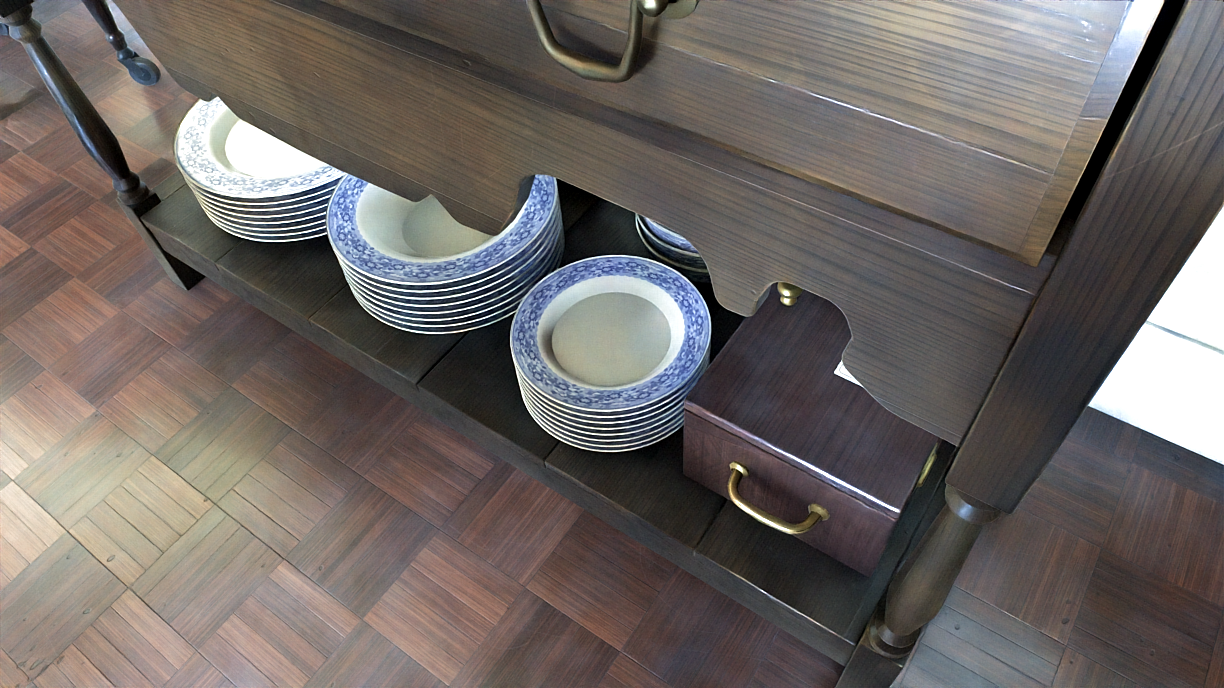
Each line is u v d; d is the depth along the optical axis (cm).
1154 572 79.4
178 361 102.6
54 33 154.6
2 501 91.4
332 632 80.3
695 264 82.0
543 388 70.3
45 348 105.2
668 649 77.6
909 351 37.8
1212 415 82.5
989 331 34.2
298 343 103.4
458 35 39.0
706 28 30.5
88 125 90.1
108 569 85.7
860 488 59.0
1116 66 23.3
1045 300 31.1
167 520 88.9
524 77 40.0
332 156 58.2
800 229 36.5
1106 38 22.7
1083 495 84.8
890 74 27.4
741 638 77.9
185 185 102.7
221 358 102.6
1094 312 30.2
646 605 80.4
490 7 36.4
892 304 36.4
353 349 85.5
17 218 121.6
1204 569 79.2
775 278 39.8
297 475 91.5
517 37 36.8
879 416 62.6
